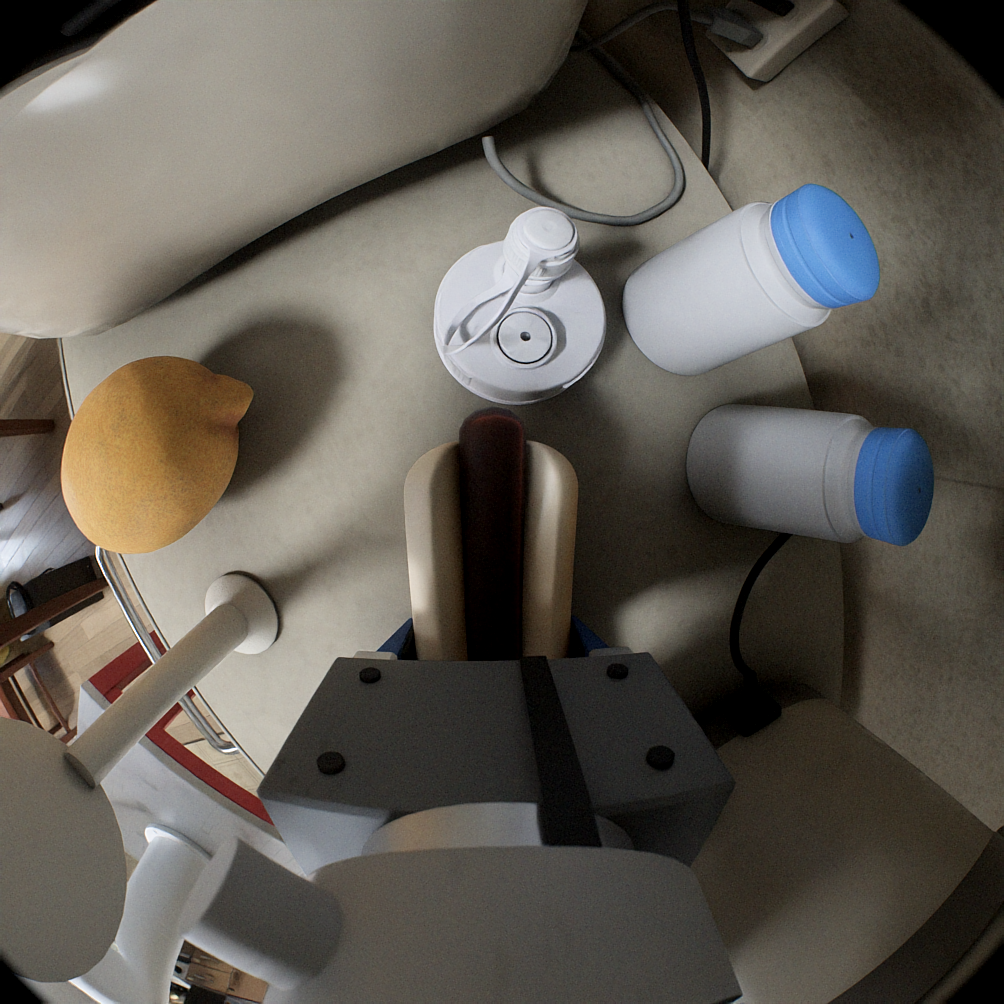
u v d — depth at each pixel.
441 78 0.076
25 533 0.863
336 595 0.178
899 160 0.063
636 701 0.093
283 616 0.178
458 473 0.138
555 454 0.134
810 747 0.144
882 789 0.096
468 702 0.096
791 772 0.137
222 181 0.077
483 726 0.086
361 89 0.068
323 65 0.051
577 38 0.125
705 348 0.137
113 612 0.973
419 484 0.129
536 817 0.054
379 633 0.184
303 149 0.084
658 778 0.066
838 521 0.106
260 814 0.325
